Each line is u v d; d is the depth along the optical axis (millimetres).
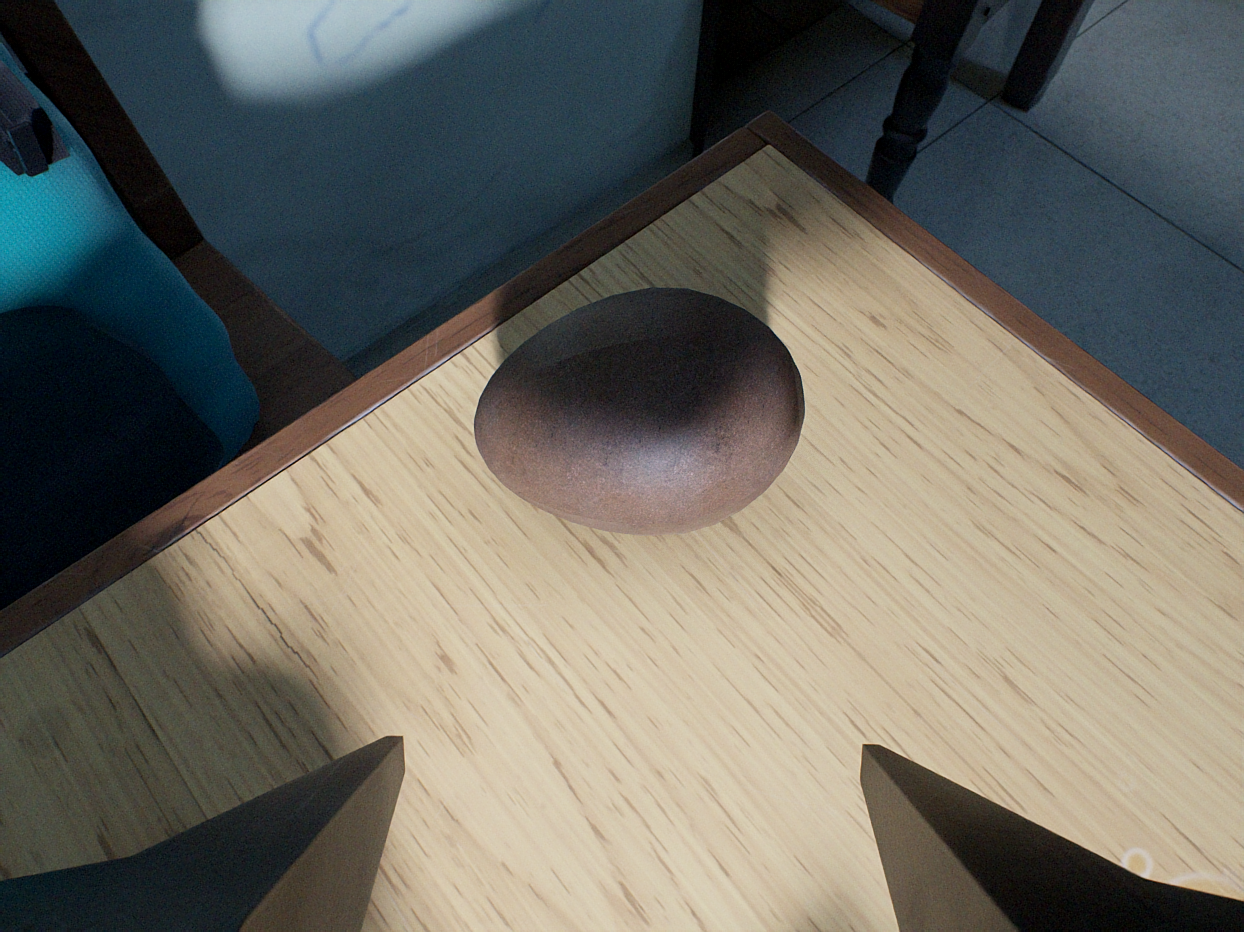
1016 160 1307
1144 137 1327
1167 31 1429
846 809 206
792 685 219
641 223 285
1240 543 236
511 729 214
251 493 242
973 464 246
